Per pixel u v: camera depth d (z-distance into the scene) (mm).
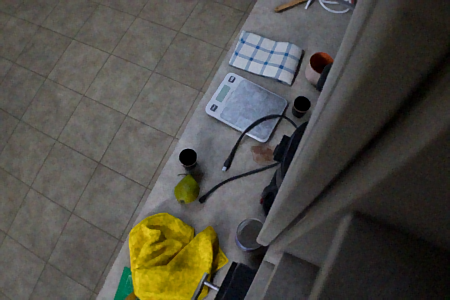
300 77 1218
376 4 135
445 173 92
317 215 217
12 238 1948
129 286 1016
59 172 2071
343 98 127
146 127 2151
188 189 1042
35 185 2047
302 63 1235
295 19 1292
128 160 2090
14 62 2313
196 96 2208
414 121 102
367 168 141
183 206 1091
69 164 2086
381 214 143
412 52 88
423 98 101
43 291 1858
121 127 2152
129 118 2169
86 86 2240
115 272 1032
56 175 2065
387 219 145
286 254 350
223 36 2337
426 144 86
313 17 1295
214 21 2375
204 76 2248
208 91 1205
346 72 161
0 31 2405
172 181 1115
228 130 1163
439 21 74
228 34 2341
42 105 2206
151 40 2335
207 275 820
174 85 2232
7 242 1940
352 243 148
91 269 1902
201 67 2268
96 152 2107
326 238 224
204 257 1018
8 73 2287
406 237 148
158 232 1034
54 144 2125
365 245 148
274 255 414
